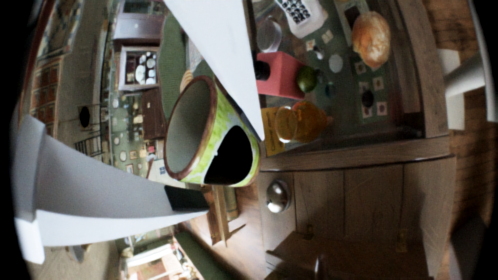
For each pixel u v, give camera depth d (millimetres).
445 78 351
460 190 309
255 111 64
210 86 72
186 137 100
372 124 641
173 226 5510
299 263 315
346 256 288
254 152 105
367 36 222
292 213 473
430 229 160
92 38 2515
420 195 192
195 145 105
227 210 2181
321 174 393
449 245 323
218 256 3031
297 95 380
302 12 324
